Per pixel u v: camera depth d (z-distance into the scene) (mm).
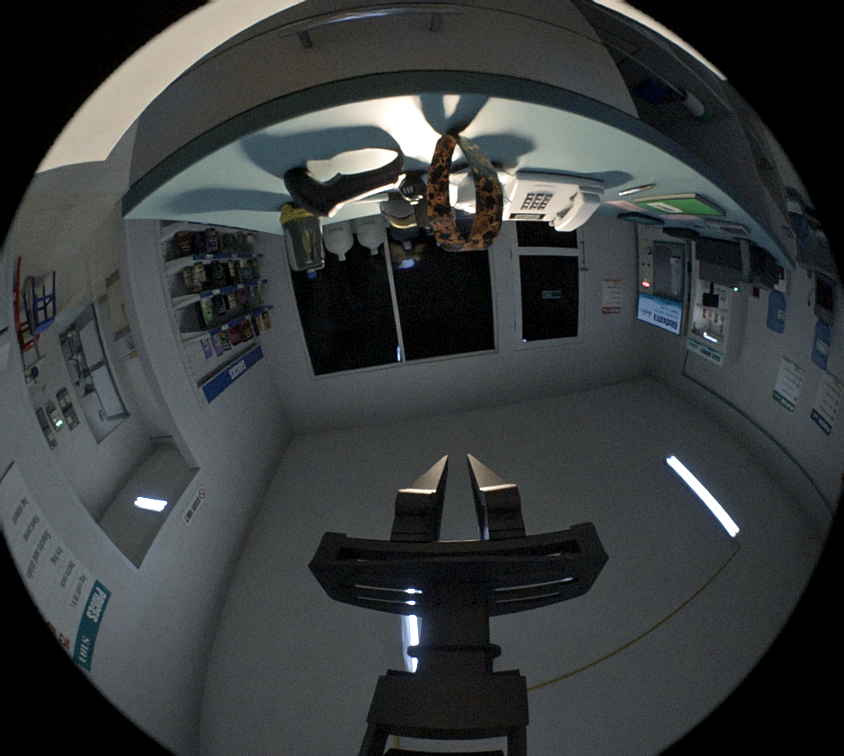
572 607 1119
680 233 559
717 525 1054
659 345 3067
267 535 1924
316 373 3088
